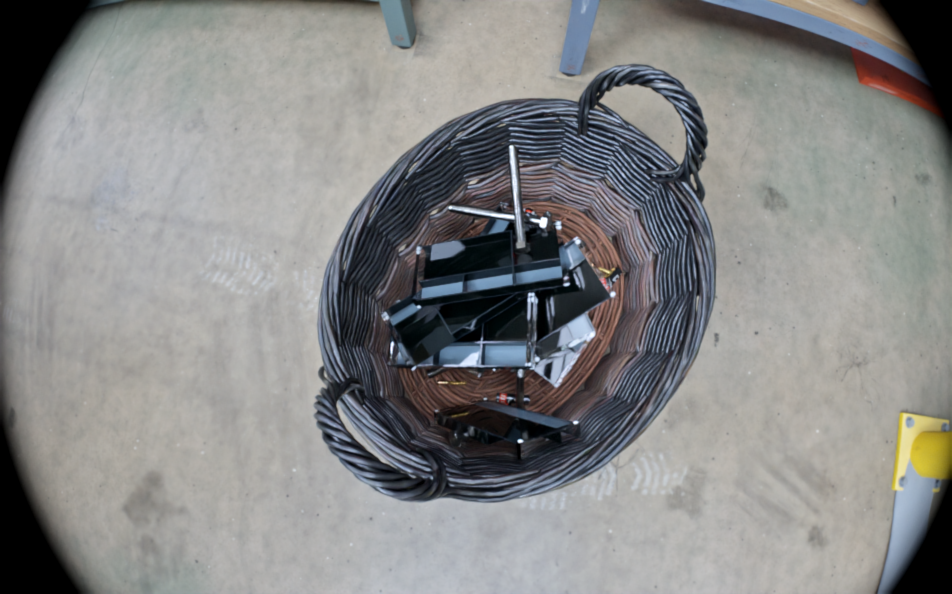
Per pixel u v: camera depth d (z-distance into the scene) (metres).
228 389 0.665
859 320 0.667
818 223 0.702
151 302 0.697
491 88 0.762
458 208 0.584
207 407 0.660
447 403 0.641
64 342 0.686
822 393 0.645
